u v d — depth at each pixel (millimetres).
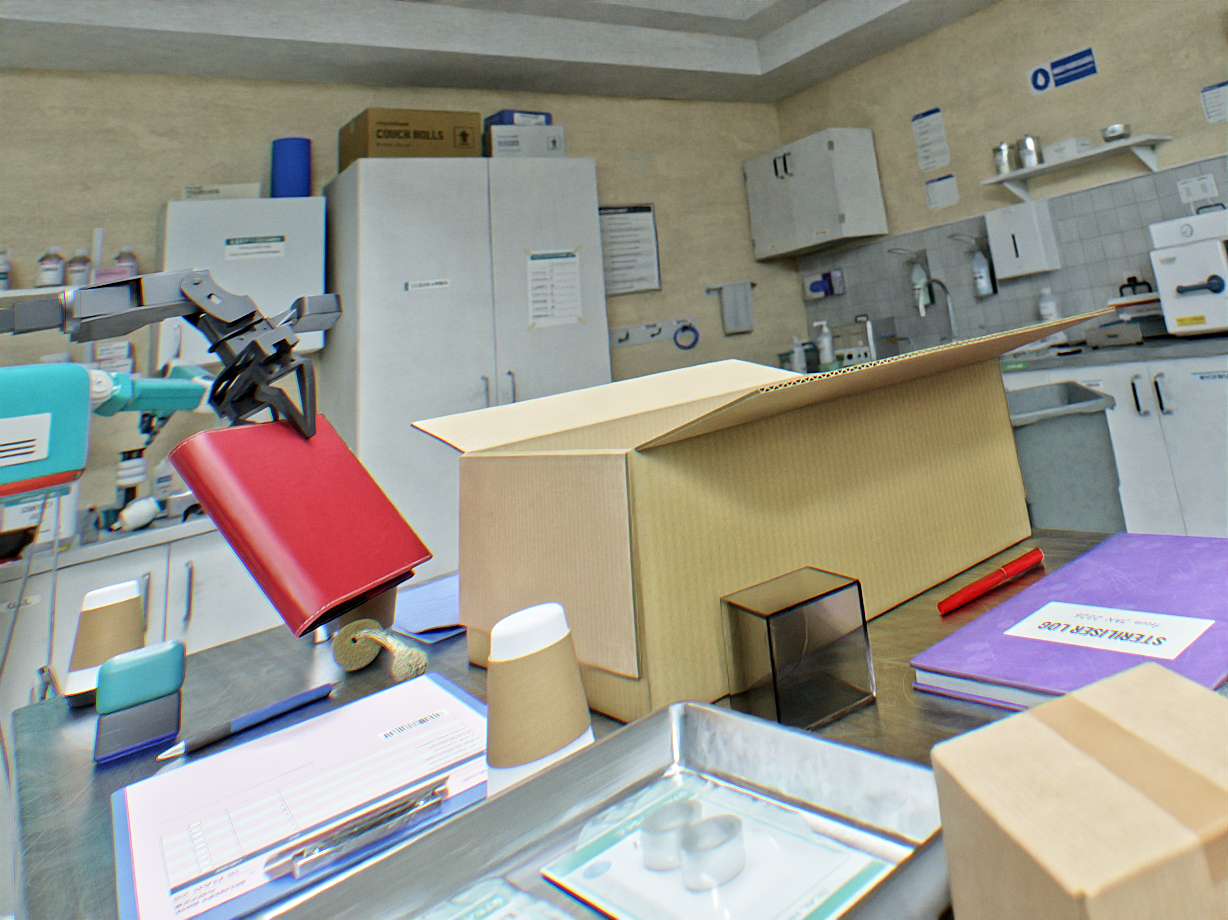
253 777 655
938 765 316
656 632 642
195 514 2719
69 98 3081
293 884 500
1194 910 242
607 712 664
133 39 2949
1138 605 655
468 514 860
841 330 4245
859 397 838
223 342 946
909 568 817
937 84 4332
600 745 538
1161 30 3483
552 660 555
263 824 578
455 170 3359
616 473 674
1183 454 2682
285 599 765
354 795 597
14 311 853
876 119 4628
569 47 3909
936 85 4336
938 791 317
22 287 2857
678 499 683
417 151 3380
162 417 2708
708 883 428
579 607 693
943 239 4217
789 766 503
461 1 3570
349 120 3664
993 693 579
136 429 2937
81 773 734
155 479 2822
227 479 801
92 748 790
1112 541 819
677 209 4593
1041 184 3842
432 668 847
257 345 911
